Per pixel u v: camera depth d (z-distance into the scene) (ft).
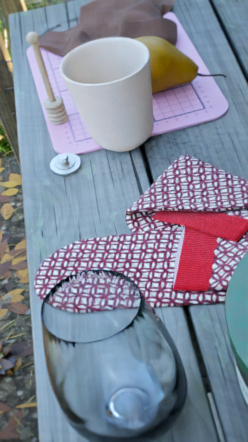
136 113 2.398
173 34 2.931
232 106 2.646
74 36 3.057
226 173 2.338
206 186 2.302
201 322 2.001
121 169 2.503
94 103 2.342
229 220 2.174
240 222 2.158
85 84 2.288
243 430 1.764
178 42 2.976
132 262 2.176
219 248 2.121
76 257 2.227
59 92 2.867
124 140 2.464
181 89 2.749
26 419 4.998
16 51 3.154
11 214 6.455
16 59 3.109
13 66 3.083
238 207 2.196
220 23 3.116
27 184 2.528
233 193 2.259
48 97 2.664
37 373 1.975
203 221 2.193
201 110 2.640
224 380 1.865
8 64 4.022
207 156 2.478
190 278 2.074
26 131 2.744
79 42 3.010
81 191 2.457
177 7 3.189
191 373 1.894
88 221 2.350
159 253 2.171
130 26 2.946
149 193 2.315
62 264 2.216
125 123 2.408
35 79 2.958
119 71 2.515
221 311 2.016
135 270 2.152
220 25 3.049
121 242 2.240
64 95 2.847
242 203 2.206
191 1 3.204
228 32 2.997
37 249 2.299
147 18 2.977
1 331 5.563
